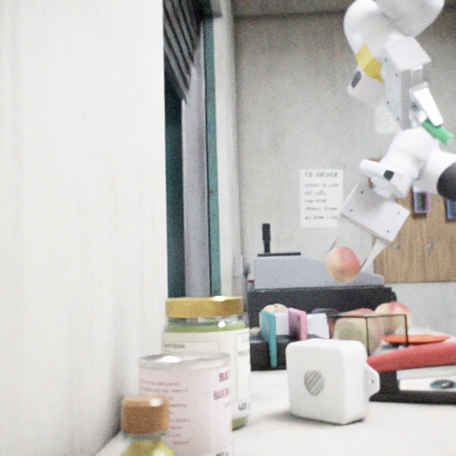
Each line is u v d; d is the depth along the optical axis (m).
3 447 0.292
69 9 0.419
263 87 2.972
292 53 2.983
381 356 0.594
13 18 0.324
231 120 2.460
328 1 2.879
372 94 1.073
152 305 0.673
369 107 2.932
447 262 2.816
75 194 0.417
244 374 0.499
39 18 0.362
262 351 0.832
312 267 1.656
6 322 0.301
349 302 1.630
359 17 1.078
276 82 2.971
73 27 0.427
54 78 0.384
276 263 1.662
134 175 0.606
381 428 0.479
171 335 0.492
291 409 0.534
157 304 0.703
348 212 1.299
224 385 0.380
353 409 0.497
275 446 0.436
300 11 2.975
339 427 0.487
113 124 0.530
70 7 0.422
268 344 0.846
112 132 0.525
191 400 0.364
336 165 2.908
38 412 0.337
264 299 1.643
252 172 2.927
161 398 0.267
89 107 0.459
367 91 1.066
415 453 0.406
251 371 0.828
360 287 1.634
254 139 2.945
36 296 0.341
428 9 1.023
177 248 2.174
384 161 1.304
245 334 0.507
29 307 0.330
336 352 0.499
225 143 2.101
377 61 1.013
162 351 0.504
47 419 0.350
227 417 0.381
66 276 0.392
